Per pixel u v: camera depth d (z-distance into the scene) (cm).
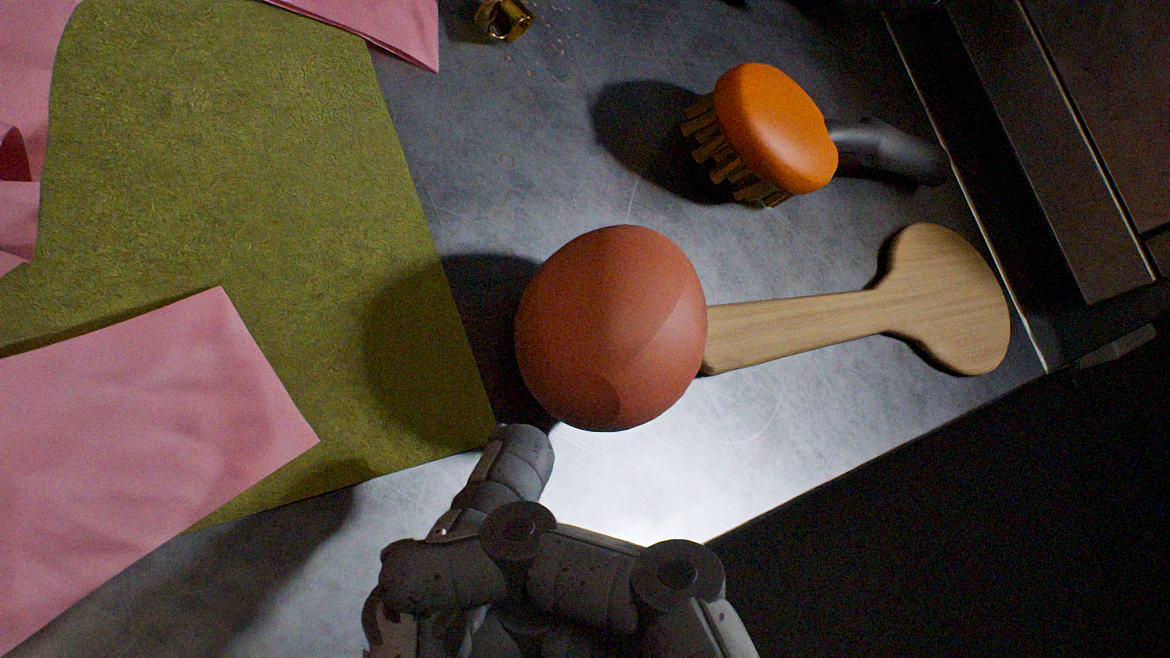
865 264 44.6
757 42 46.0
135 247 20.9
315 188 24.8
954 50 65.9
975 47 58.5
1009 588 220.8
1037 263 59.9
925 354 44.8
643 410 24.3
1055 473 263.0
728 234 37.7
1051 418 276.0
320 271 23.9
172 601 19.0
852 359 40.5
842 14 54.7
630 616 15.8
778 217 40.9
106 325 19.9
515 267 29.1
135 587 18.6
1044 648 221.0
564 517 26.6
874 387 40.8
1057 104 55.4
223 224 22.6
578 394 23.7
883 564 190.2
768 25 47.5
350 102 26.7
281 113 25.0
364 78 27.4
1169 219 51.9
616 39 37.7
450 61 30.7
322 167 25.2
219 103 23.8
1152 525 297.1
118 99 22.0
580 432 28.2
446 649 16.7
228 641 19.4
